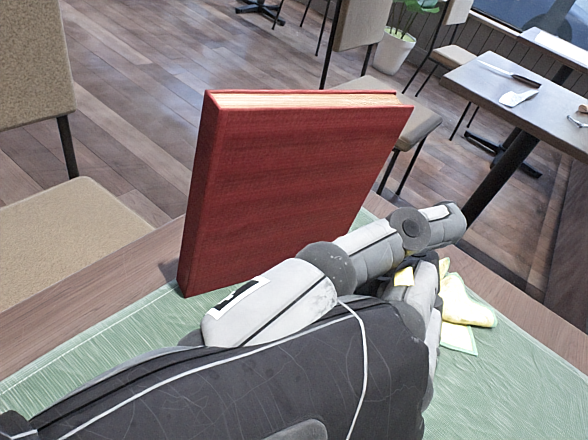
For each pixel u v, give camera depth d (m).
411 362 0.092
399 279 0.116
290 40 3.267
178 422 0.069
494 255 1.916
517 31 3.390
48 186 1.402
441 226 0.121
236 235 0.354
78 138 1.631
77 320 0.339
